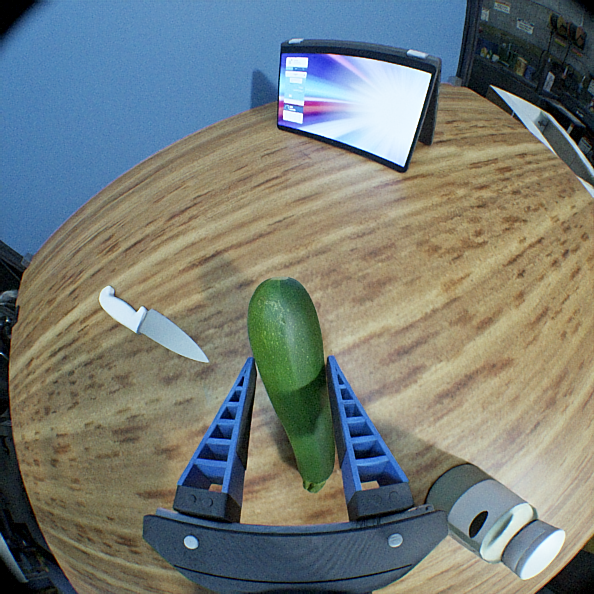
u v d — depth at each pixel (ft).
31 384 0.942
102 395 0.872
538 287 0.820
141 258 1.155
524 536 0.175
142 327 0.956
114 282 1.125
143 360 0.921
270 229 1.095
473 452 0.631
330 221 1.072
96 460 0.735
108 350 0.962
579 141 4.258
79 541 0.465
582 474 0.394
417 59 0.655
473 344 0.786
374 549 0.172
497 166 1.147
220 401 0.824
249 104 1.660
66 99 0.726
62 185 1.309
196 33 0.883
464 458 0.630
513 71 2.585
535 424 0.605
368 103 0.979
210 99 1.472
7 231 1.101
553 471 0.482
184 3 0.591
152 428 0.798
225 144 1.484
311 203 1.129
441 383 0.754
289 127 1.392
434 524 0.192
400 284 0.917
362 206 1.088
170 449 0.760
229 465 0.298
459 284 0.884
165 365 0.901
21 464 0.654
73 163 1.232
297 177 1.219
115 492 0.668
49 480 0.644
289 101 1.240
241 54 1.198
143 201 1.373
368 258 0.977
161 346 0.936
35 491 0.570
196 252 1.104
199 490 0.250
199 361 0.893
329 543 0.184
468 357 0.771
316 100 1.136
